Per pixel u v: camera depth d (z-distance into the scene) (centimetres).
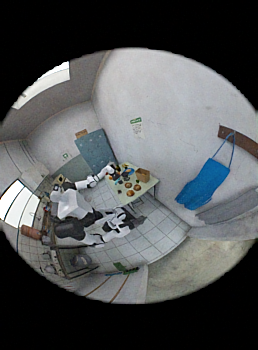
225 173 12.6
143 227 96.2
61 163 137.3
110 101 45.8
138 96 23.8
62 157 124.1
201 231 32.2
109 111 68.7
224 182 15.8
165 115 28.3
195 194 41.8
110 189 191.7
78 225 19.1
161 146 55.1
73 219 19.4
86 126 126.8
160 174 83.4
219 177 17.0
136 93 21.1
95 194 186.5
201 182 32.3
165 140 46.8
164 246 53.1
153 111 31.6
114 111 61.6
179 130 30.1
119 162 221.4
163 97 15.3
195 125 18.2
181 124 25.4
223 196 16.8
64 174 160.6
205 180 28.4
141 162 106.1
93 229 98.5
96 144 155.7
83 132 116.6
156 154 68.0
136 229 95.2
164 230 80.5
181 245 42.2
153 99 20.9
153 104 25.3
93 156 170.8
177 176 59.5
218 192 21.4
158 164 75.5
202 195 32.8
